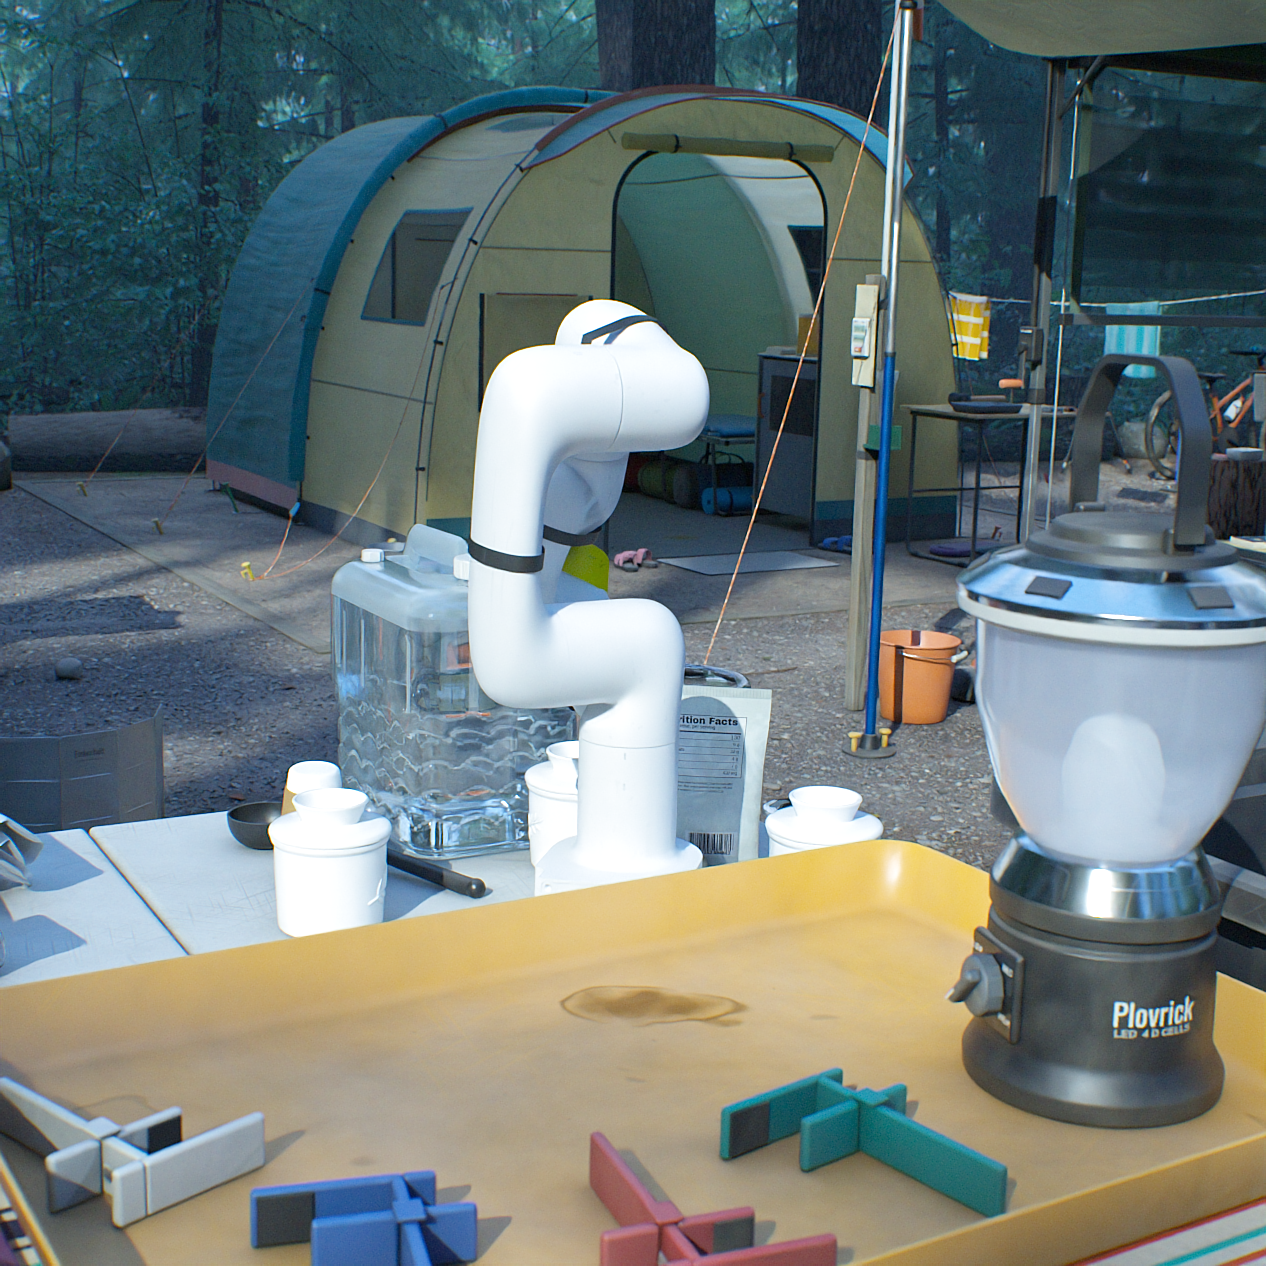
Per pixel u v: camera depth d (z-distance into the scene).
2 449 10.086
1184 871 0.911
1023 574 0.886
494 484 1.354
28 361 14.330
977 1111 0.923
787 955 1.125
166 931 1.513
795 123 8.490
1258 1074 0.968
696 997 1.056
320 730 5.252
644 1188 0.783
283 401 9.328
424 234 8.462
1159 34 4.395
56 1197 0.797
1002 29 4.759
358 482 8.668
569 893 1.103
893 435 5.411
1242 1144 0.810
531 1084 0.938
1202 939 0.921
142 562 7.950
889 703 5.526
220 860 1.692
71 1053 0.947
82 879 1.630
